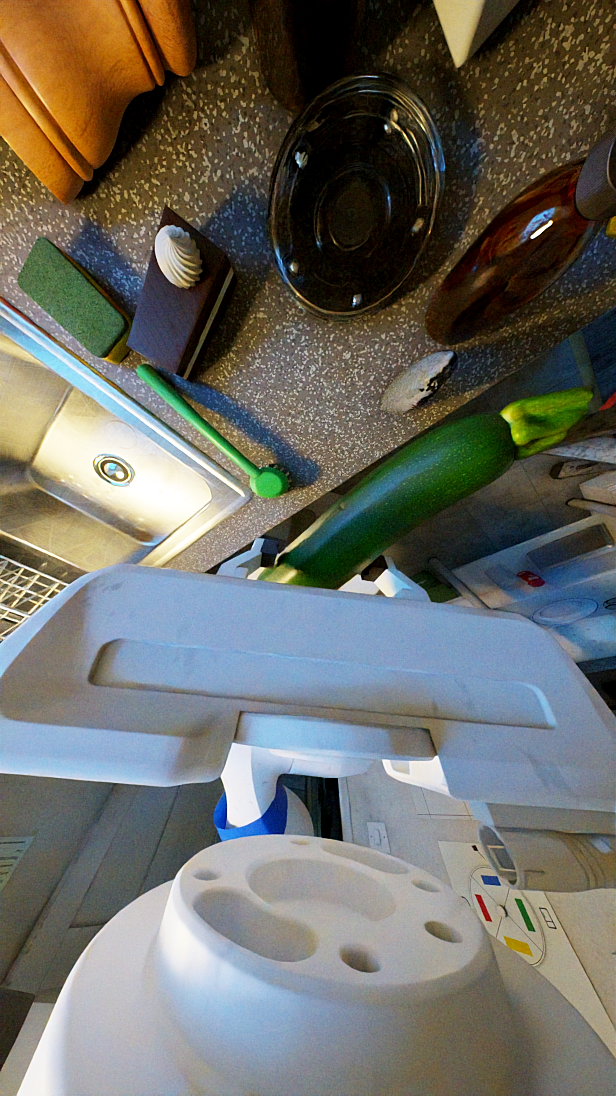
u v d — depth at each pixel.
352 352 0.257
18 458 0.479
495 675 0.082
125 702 0.059
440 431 0.078
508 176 0.186
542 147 0.178
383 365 0.263
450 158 0.182
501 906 0.681
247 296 0.234
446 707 0.073
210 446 0.328
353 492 0.102
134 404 0.296
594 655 0.976
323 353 0.259
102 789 1.167
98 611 0.079
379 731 0.054
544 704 0.077
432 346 0.251
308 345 0.256
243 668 0.074
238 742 0.057
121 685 0.065
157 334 0.227
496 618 0.104
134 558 0.584
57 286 0.217
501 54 0.158
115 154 0.188
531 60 0.158
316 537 0.119
